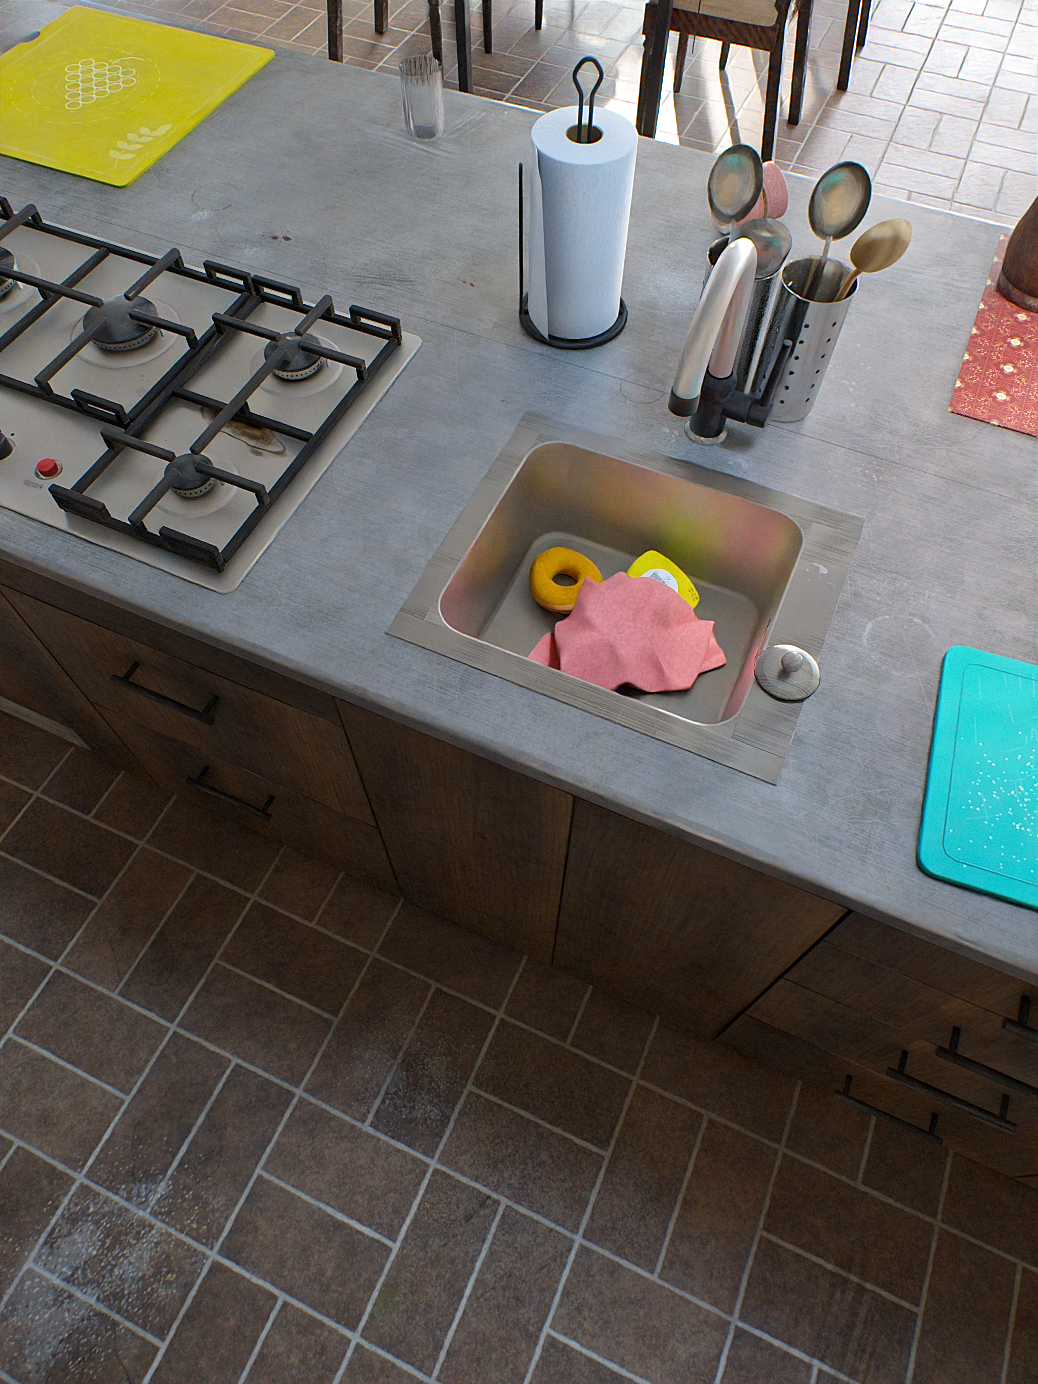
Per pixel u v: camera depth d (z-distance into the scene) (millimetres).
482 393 1178
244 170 1437
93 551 1043
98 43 1631
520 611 1189
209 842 1835
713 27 2748
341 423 1141
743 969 1186
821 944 1009
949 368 1205
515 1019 1661
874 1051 1229
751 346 1106
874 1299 1445
